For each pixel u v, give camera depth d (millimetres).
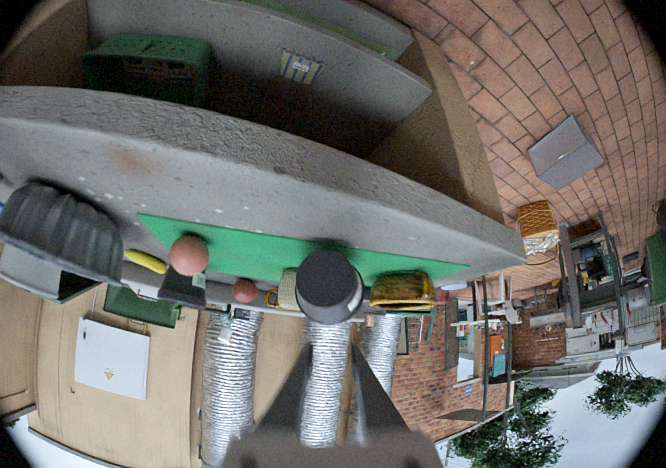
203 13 337
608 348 2398
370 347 3628
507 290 3745
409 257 378
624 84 473
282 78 496
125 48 305
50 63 216
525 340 5890
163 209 277
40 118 117
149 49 326
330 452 74
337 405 2962
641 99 465
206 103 572
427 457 67
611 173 1023
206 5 321
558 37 485
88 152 164
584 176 1144
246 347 2688
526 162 1183
